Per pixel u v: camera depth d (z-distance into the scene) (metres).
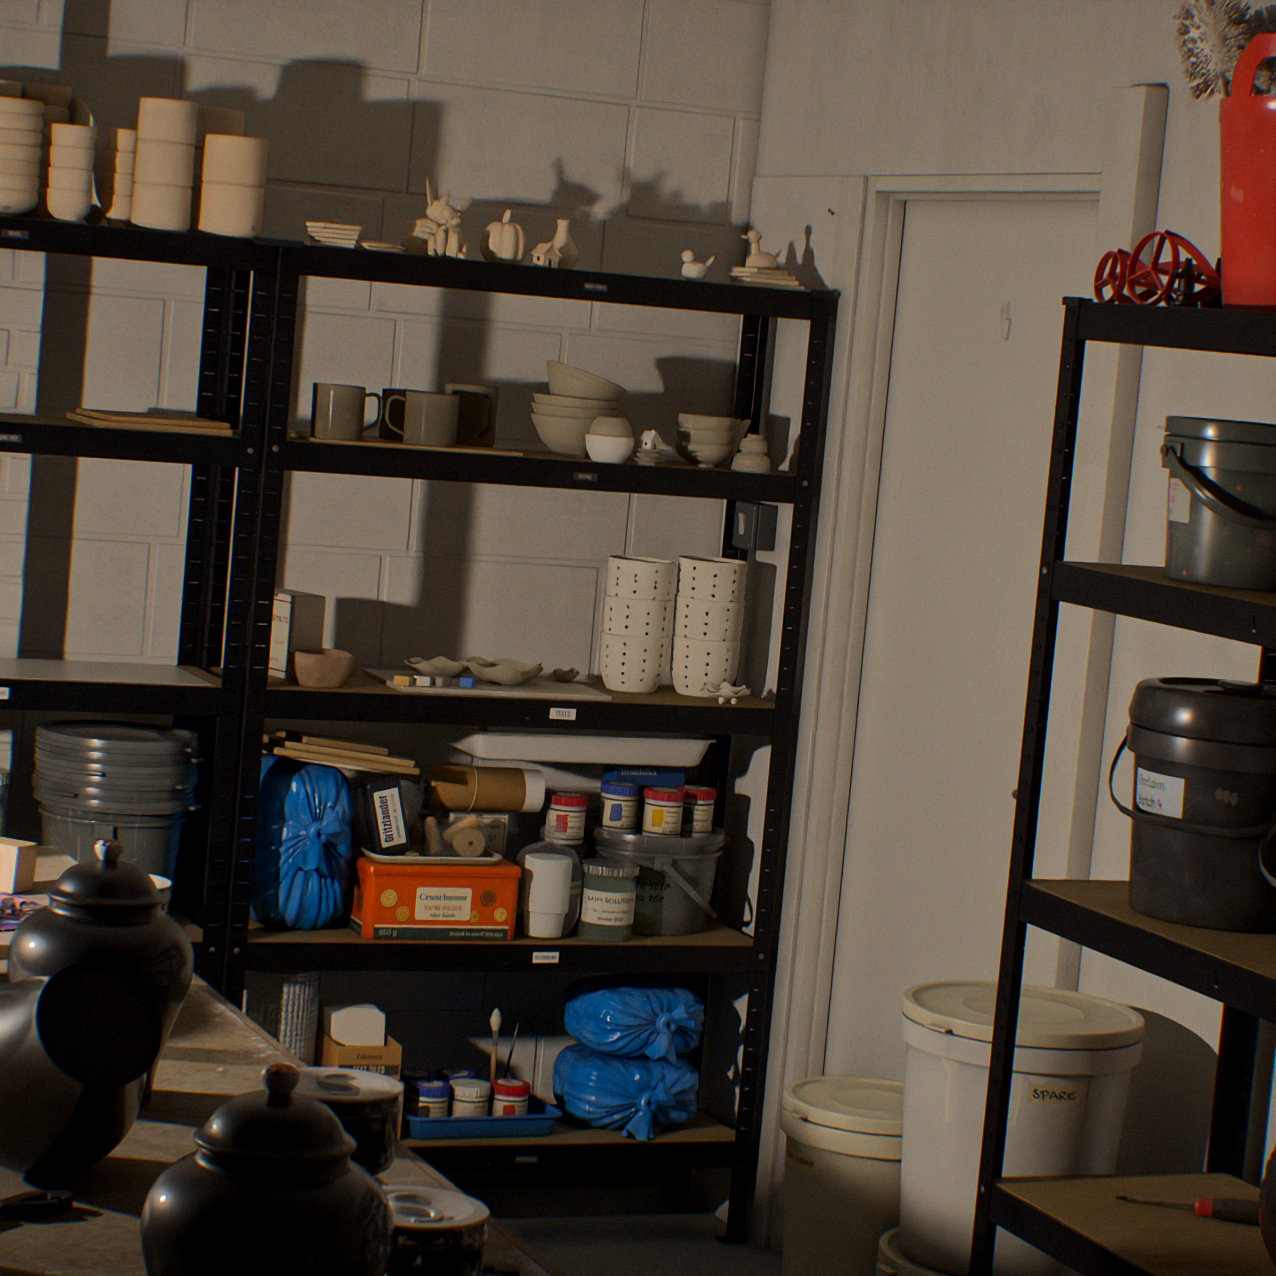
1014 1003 4.623
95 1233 2.824
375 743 6.366
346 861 5.969
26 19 5.794
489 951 6.016
